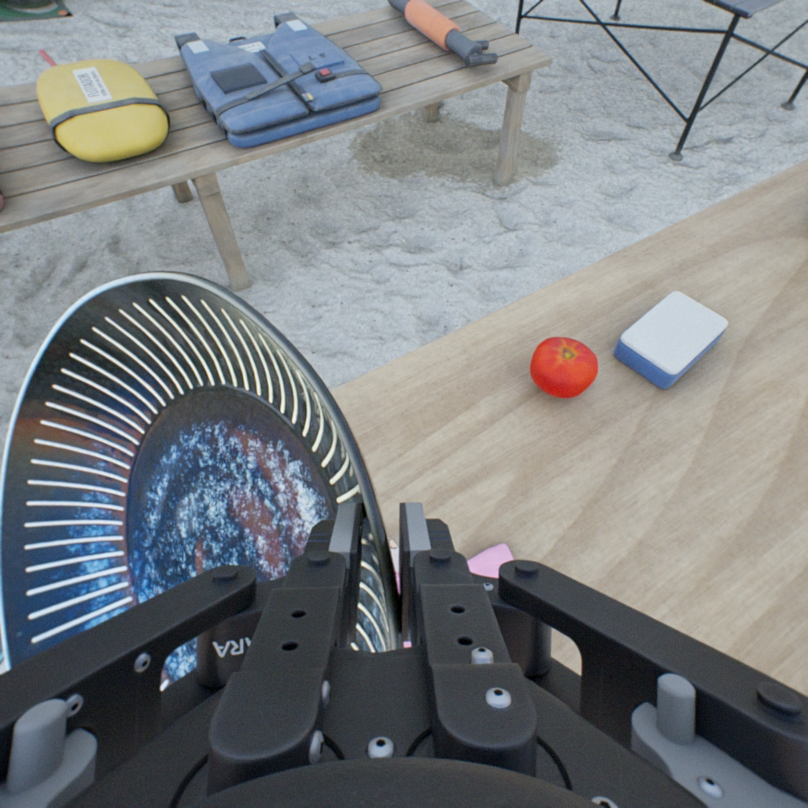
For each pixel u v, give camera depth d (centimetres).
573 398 58.8
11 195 130.0
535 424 56.8
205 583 11.6
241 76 148.9
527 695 7.3
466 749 6.5
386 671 9.1
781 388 60.2
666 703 8.8
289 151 216.4
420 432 56.0
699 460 54.9
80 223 188.6
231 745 6.5
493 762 6.5
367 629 17.9
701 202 202.2
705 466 54.5
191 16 279.5
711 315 61.8
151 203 195.8
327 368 155.4
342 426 14.8
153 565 24.7
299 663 8.3
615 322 65.3
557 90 247.0
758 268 71.0
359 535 15.0
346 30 183.6
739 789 8.1
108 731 9.3
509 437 55.9
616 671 10.0
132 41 262.6
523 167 213.6
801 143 224.1
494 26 186.9
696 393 59.6
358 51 175.2
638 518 51.2
